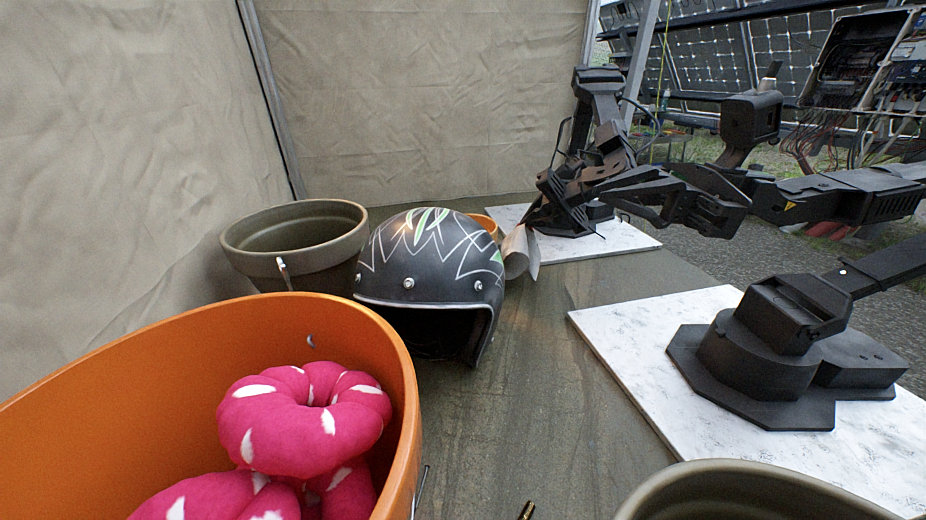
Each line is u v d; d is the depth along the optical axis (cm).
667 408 46.9
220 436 19.2
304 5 90.5
